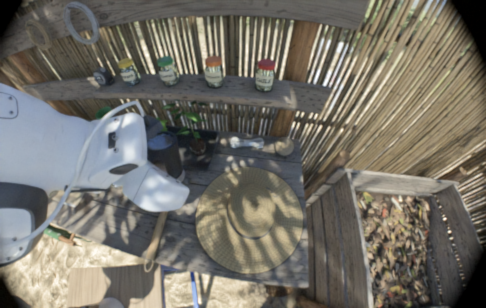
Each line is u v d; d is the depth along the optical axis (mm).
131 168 174
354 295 555
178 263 485
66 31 441
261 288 1055
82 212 567
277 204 601
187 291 1038
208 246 499
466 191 754
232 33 558
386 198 920
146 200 200
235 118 926
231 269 458
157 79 555
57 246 1137
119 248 501
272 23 515
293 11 368
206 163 708
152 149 268
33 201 103
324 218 978
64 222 537
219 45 603
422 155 889
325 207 989
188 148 756
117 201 603
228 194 620
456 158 836
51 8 366
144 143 177
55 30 433
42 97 743
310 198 1149
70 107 1018
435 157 882
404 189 874
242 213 468
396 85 584
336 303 654
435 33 386
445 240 718
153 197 202
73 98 731
